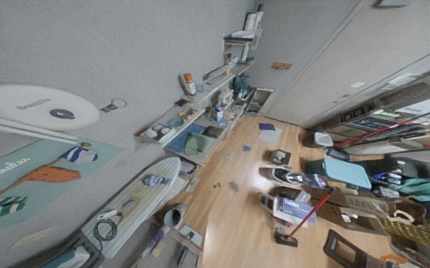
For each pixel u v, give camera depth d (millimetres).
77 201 614
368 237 1187
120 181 822
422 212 793
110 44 390
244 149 1966
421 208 805
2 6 228
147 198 779
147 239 995
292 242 1101
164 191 812
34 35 271
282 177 1601
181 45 631
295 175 1340
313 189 1437
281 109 2124
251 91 1809
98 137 524
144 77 553
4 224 406
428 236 954
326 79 1366
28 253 543
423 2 736
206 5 626
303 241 1173
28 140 352
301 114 2031
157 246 931
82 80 380
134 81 523
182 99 832
